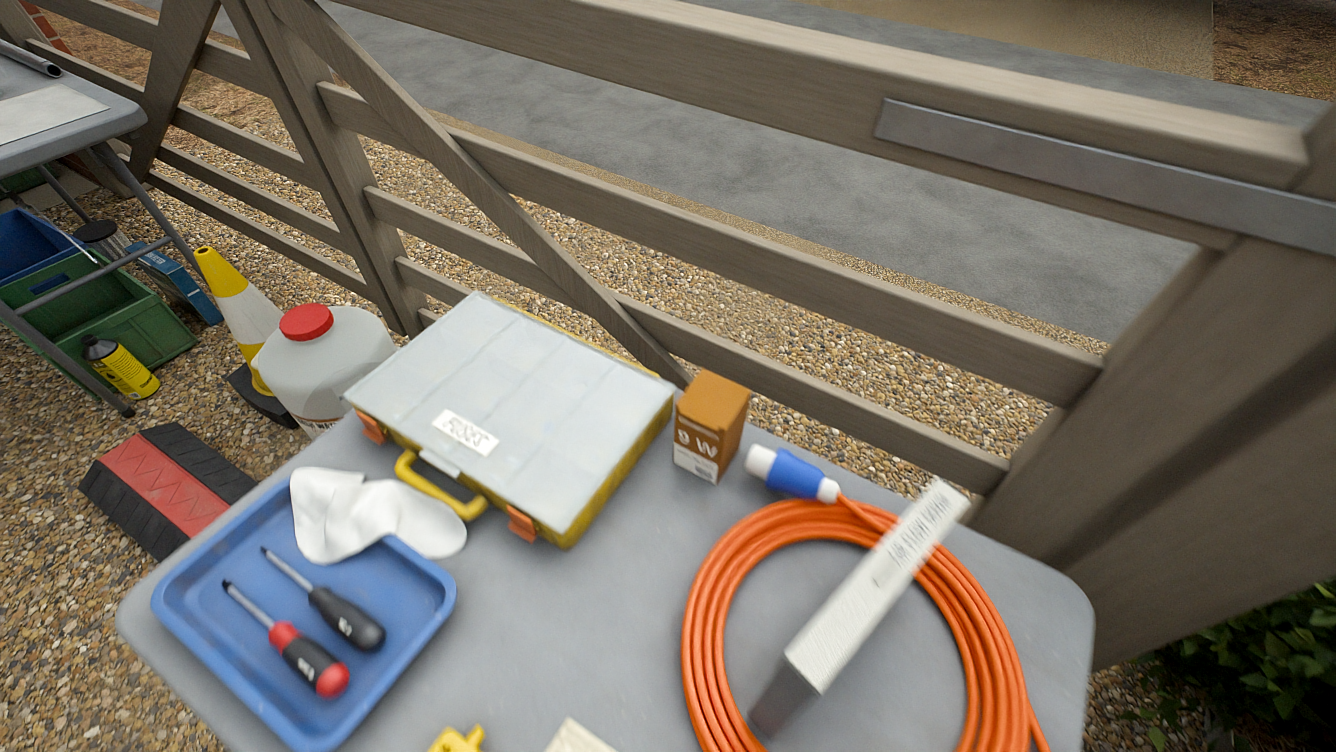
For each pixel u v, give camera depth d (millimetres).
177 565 614
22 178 2416
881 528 649
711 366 1089
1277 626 889
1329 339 575
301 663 550
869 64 587
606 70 753
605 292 1106
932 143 594
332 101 1185
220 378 1786
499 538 668
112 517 1421
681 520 685
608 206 953
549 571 643
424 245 2243
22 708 1201
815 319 1986
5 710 1200
